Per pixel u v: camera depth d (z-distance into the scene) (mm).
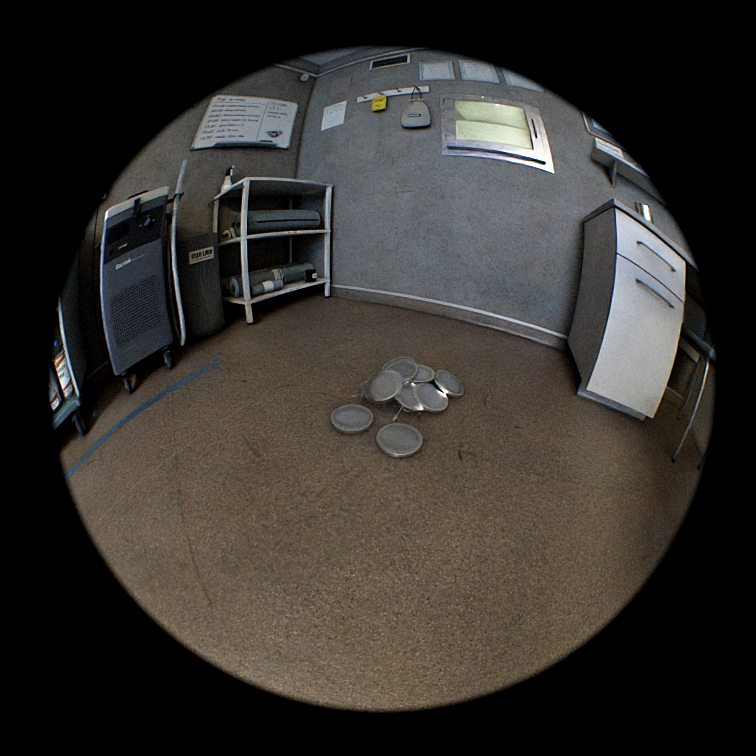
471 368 872
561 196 740
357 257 1499
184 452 456
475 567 303
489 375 835
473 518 388
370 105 857
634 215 273
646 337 445
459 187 1006
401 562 321
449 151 902
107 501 218
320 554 324
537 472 469
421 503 422
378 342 1026
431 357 930
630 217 300
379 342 1027
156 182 495
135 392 621
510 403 696
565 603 180
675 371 618
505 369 881
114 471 310
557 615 163
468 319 1328
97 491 212
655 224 365
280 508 390
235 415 596
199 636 95
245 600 217
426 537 361
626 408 621
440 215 1137
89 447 305
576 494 396
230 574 251
